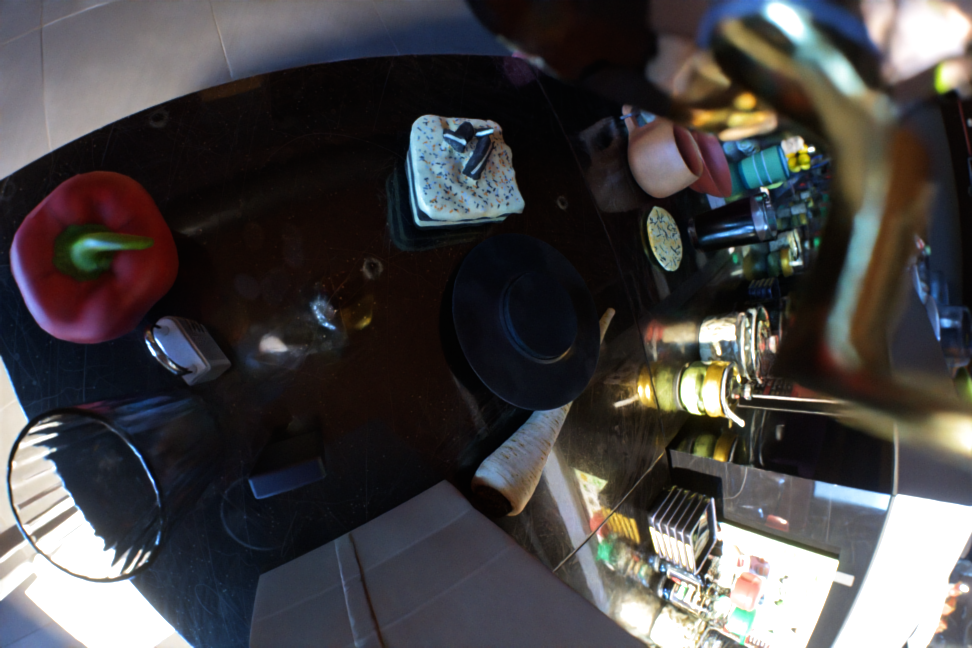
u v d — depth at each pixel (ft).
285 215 0.594
